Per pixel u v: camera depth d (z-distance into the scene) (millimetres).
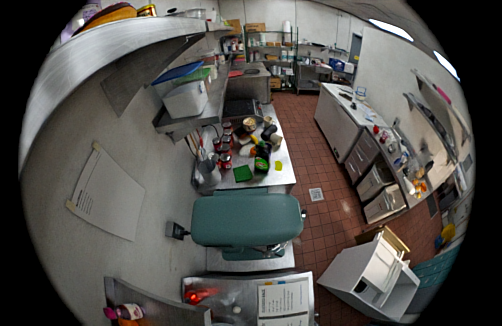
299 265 1301
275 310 479
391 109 1221
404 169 817
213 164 976
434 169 565
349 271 780
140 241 370
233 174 1024
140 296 174
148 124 493
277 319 442
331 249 1343
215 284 603
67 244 85
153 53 214
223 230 495
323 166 2048
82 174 183
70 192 139
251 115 1272
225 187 968
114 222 272
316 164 2082
